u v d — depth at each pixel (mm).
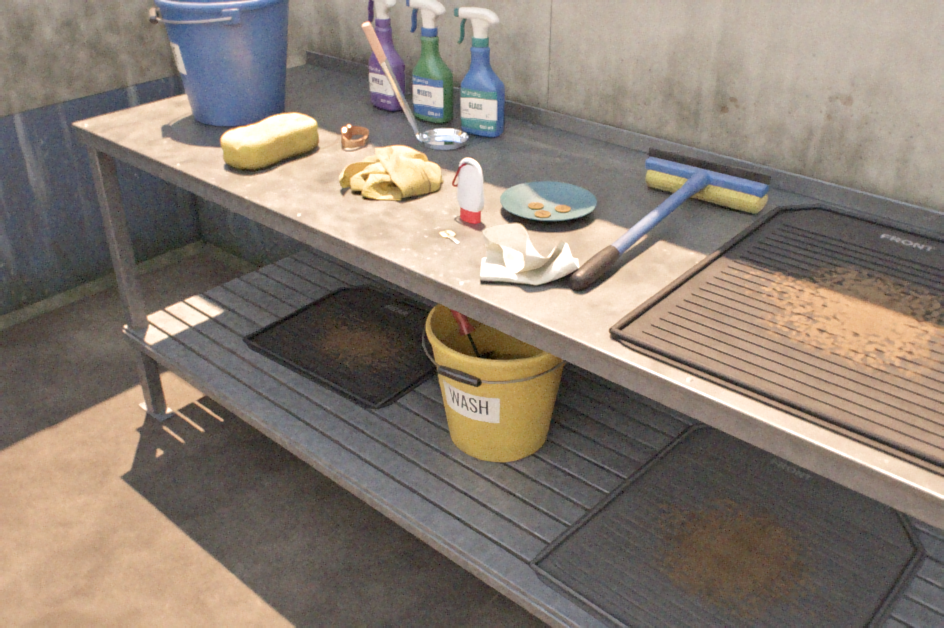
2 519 1938
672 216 1466
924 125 1379
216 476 2069
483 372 1575
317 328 2141
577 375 1979
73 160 2665
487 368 1559
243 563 1831
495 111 1773
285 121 1718
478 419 1653
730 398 1018
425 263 1316
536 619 1706
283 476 2070
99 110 2674
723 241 1383
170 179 1701
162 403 2275
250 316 2205
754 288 1234
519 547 1522
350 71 2223
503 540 1536
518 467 1706
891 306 1188
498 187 1575
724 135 1620
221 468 2094
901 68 1370
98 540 1885
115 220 2000
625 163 1681
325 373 1977
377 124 1884
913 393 1018
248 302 2267
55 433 2207
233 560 1838
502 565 1486
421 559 1843
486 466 1708
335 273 2406
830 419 967
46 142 2583
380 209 1490
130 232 2896
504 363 1551
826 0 1406
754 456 1725
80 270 2805
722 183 1477
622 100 1738
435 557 1848
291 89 2117
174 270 2981
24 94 2488
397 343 2087
